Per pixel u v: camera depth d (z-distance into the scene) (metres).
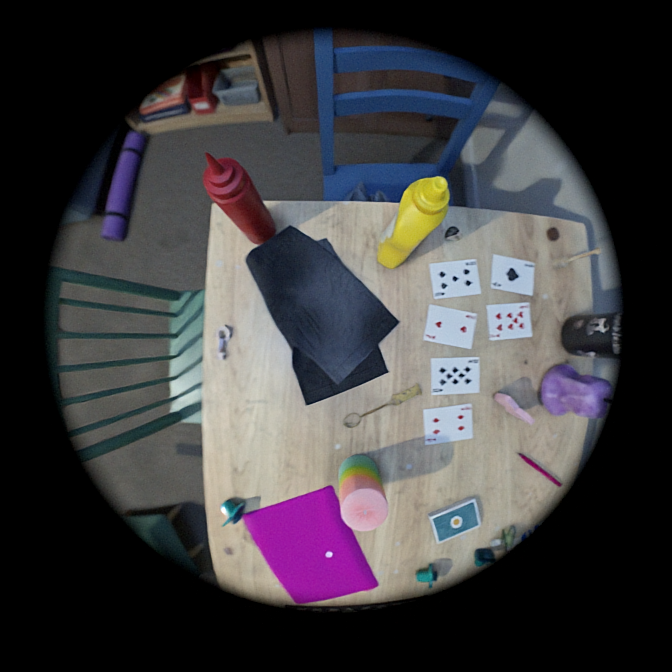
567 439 0.422
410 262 0.440
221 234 0.444
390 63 0.440
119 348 1.193
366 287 0.435
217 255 0.442
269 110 1.157
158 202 1.230
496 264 0.438
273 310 0.419
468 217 0.444
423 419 0.427
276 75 0.867
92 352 1.193
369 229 0.443
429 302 0.437
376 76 0.870
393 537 0.416
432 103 0.531
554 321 0.434
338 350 0.426
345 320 0.429
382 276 0.439
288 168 1.235
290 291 0.428
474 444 0.424
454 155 0.684
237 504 0.420
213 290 0.439
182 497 1.155
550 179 0.681
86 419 1.174
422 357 0.432
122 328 1.198
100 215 1.160
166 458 1.165
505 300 0.436
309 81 0.910
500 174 0.946
